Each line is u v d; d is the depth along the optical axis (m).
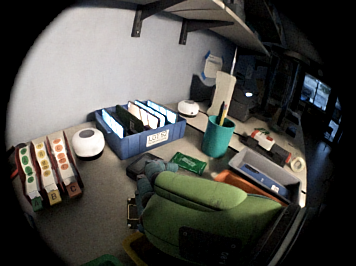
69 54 0.334
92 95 0.472
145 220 0.103
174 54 0.645
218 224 0.071
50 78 0.323
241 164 0.402
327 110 3.352
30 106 0.302
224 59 0.965
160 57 0.602
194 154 0.420
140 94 0.628
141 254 0.170
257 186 0.289
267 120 0.783
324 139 3.702
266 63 1.406
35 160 0.206
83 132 0.332
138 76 0.576
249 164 0.403
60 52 0.306
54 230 0.155
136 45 0.493
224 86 0.606
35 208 0.148
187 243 0.078
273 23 0.758
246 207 0.069
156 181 0.103
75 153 0.337
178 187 0.093
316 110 3.767
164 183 0.099
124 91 0.564
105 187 0.274
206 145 0.416
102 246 0.167
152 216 0.098
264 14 0.673
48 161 0.224
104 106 0.530
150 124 0.425
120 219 0.221
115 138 0.340
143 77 0.596
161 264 0.148
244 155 0.409
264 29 1.015
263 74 1.941
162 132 0.405
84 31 0.325
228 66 1.049
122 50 0.466
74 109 0.441
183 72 0.747
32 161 0.185
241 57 1.148
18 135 0.291
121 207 0.243
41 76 0.294
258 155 0.378
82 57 0.374
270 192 0.261
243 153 0.384
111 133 0.352
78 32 0.312
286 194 0.292
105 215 0.220
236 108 0.692
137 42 0.488
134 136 0.344
